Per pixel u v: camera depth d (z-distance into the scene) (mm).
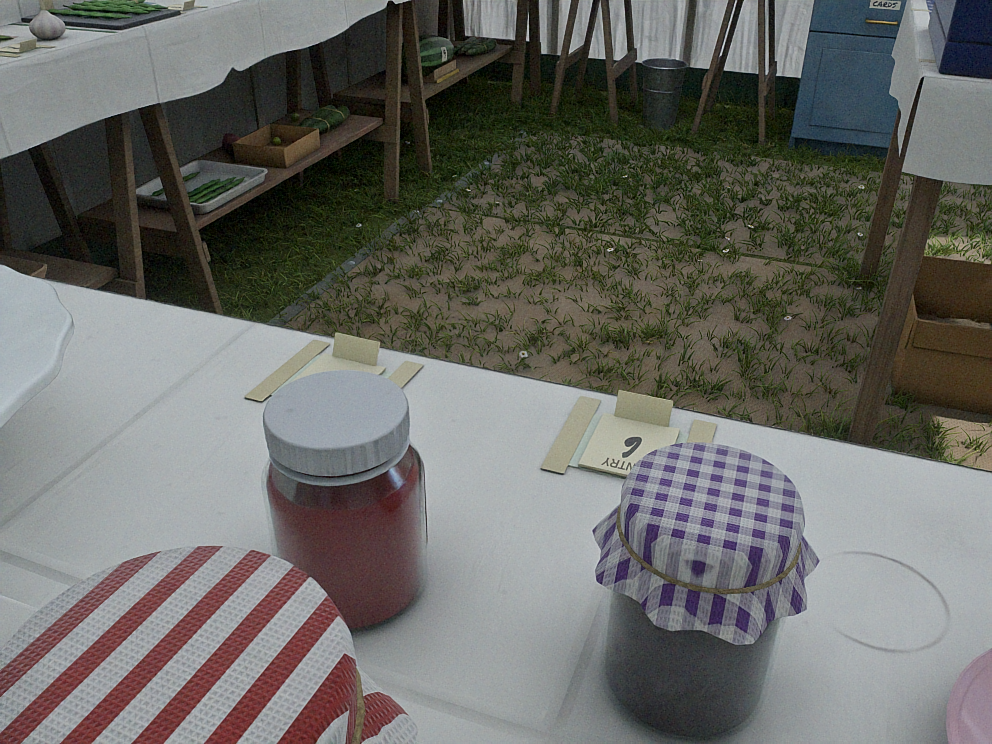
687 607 314
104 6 1736
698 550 306
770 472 343
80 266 1848
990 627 411
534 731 362
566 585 433
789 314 2272
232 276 2436
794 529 315
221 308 2124
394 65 2734
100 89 1572
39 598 421
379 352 623
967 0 1315
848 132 3306
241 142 2434
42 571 436
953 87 1357
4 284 529
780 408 1901
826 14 3138
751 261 2552
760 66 3345
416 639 403
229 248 2597
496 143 3487
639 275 2464
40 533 460
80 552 448
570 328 2195
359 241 2649
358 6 2341
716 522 317
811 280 2448
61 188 2047
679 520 318
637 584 325
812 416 1877
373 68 3632
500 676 386
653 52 3983
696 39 3895
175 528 465
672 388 1965
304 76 3169
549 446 530
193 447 526
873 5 3071
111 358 612
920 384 1901
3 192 1900
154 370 599
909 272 1552
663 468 344
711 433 541
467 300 2323
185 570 182
